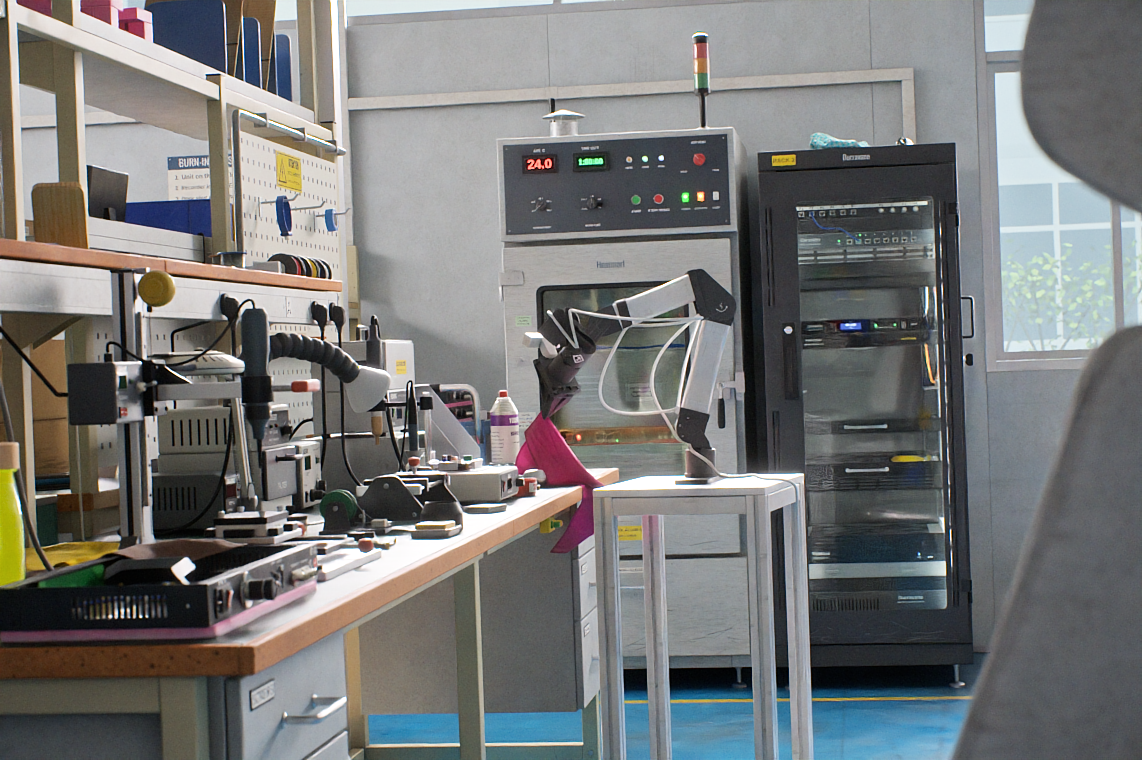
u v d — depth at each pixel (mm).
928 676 6565
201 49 4514
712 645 6398
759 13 7112
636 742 5624
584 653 4552
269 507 3627
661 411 4401
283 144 5081
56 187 2971
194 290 3248
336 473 4328
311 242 4779
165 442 3607
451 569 2982
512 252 6465
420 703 4576
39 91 7479
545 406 4457
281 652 2113
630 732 5777
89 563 2362
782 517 6334
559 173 6437
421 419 4755
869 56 7062
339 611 2347
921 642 6345
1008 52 7001
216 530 2768
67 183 2977
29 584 2201
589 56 7197
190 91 4003
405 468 4113
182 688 2048
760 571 4141
